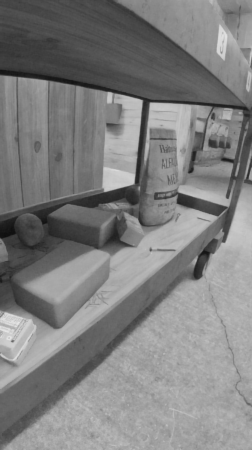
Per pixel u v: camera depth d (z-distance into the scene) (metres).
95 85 0.616
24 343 0.272
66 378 0.279
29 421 0.367
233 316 0.687
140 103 2.254
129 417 0.401
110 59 0.346
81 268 0.376
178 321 0.660
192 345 0.581
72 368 0.282
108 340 0.342
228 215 0.792
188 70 0.364
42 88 0.769
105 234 0.560
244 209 1.743
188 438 0.362
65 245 0.438
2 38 0.231
